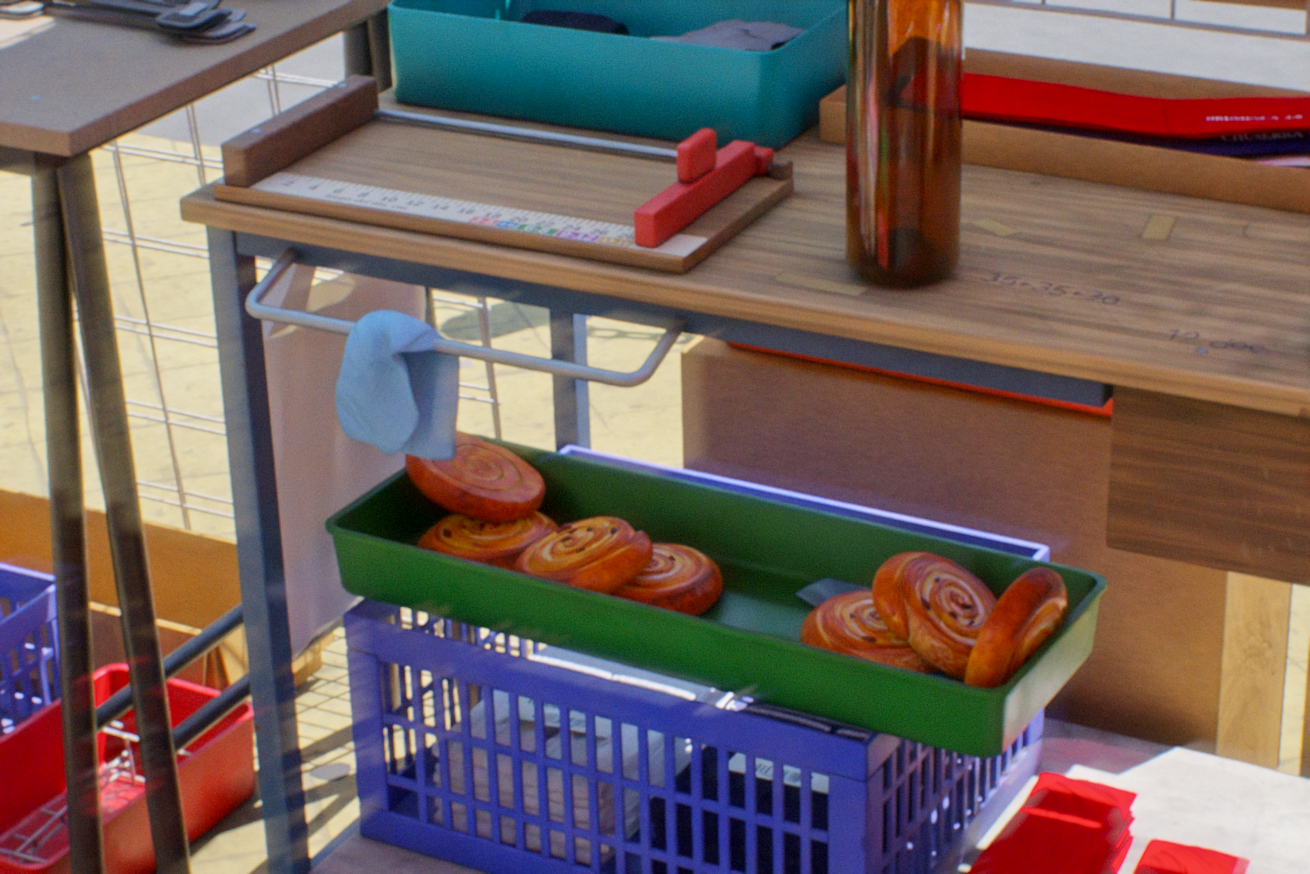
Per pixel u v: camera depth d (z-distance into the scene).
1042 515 2.360
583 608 2.067
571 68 2.049
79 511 2.192
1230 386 1.635
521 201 1.898
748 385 2.445
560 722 2.098
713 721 2.025
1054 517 2.355
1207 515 1.700
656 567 2.151
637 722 2.062
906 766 2.046
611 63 2.033
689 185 1.845
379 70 2.405
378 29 2.390
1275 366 1.646
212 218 1.949
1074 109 1.972
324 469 2.206
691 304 1.790
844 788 1.990
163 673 2.223
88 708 2.263
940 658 2.005
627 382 1.785
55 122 1.987
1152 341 1.685
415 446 1.902
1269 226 1.854
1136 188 1.926
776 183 1.917
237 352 2.009
